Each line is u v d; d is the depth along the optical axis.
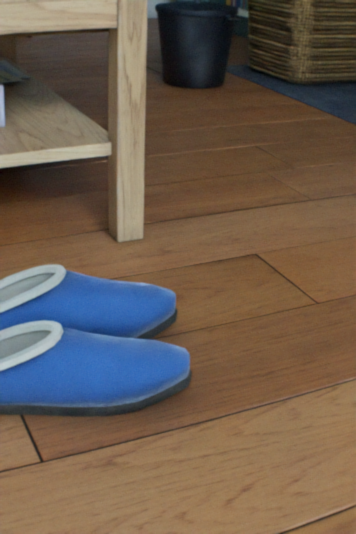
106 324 0.763
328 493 0.590
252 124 1.643
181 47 1.908
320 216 1.152
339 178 1.322
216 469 0.616
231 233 1.078
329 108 1.793
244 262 0.990
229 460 0.627
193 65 1.927
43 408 0.669
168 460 0.624
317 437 0.657
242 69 2.186
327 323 0.847
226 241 1.051
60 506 0.568
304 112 1.770
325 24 1.948
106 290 0.782
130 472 0.609
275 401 0.709
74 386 0.658
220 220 1.122
